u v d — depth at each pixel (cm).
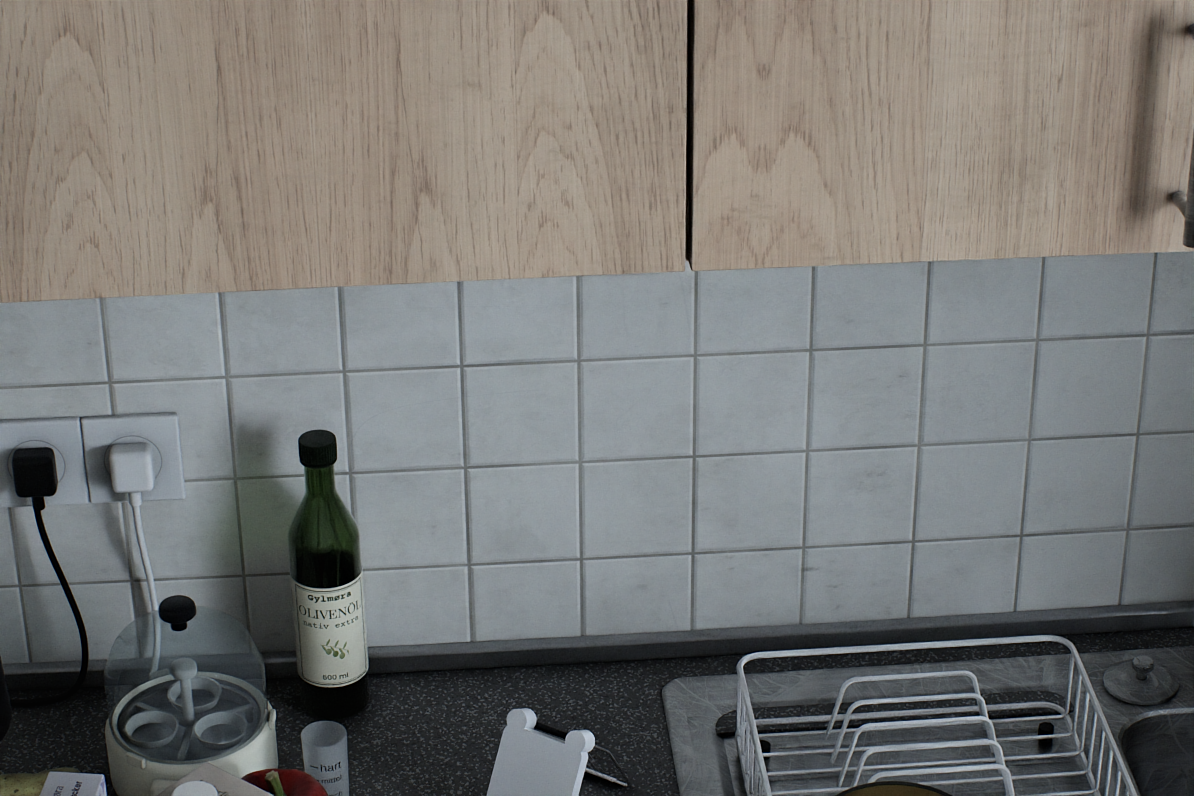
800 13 179.6
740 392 230.6
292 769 212.7
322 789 211.0
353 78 179.1
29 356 223.0
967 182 186.8
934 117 184.1
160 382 225.3
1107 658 240.1
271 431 228.5
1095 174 187.3
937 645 228.1
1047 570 242.3
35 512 227.5
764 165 184.8
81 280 184.5
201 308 222.3
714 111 182.5
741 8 179.1
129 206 182.2
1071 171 187.0
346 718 233.6
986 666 239.3
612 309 225.7
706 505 235.8
